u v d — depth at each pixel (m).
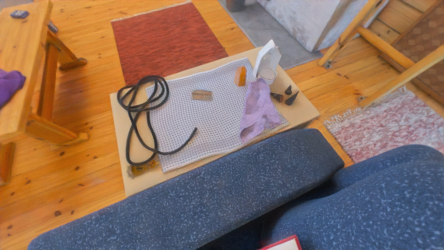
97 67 1.470
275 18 1.747
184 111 0.557
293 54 1.495
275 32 1.643
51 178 1.032
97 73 1.436
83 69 1.461
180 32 1.666
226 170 0.393
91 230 0.337
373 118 1.178
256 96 0.573
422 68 0.910
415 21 1.199
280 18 1.681
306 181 0.382
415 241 0.151
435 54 0.854
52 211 0.947
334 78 1.363
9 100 0.777
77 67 1.474
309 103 0.565
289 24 1.600
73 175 1.038
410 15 1.255
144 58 1.502
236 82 0.594
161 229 0.338
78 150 1.114
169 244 0.326
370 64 1.428
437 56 0.850
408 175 0.187
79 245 0.326
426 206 0.157
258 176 0.387
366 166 0.352
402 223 0.164
